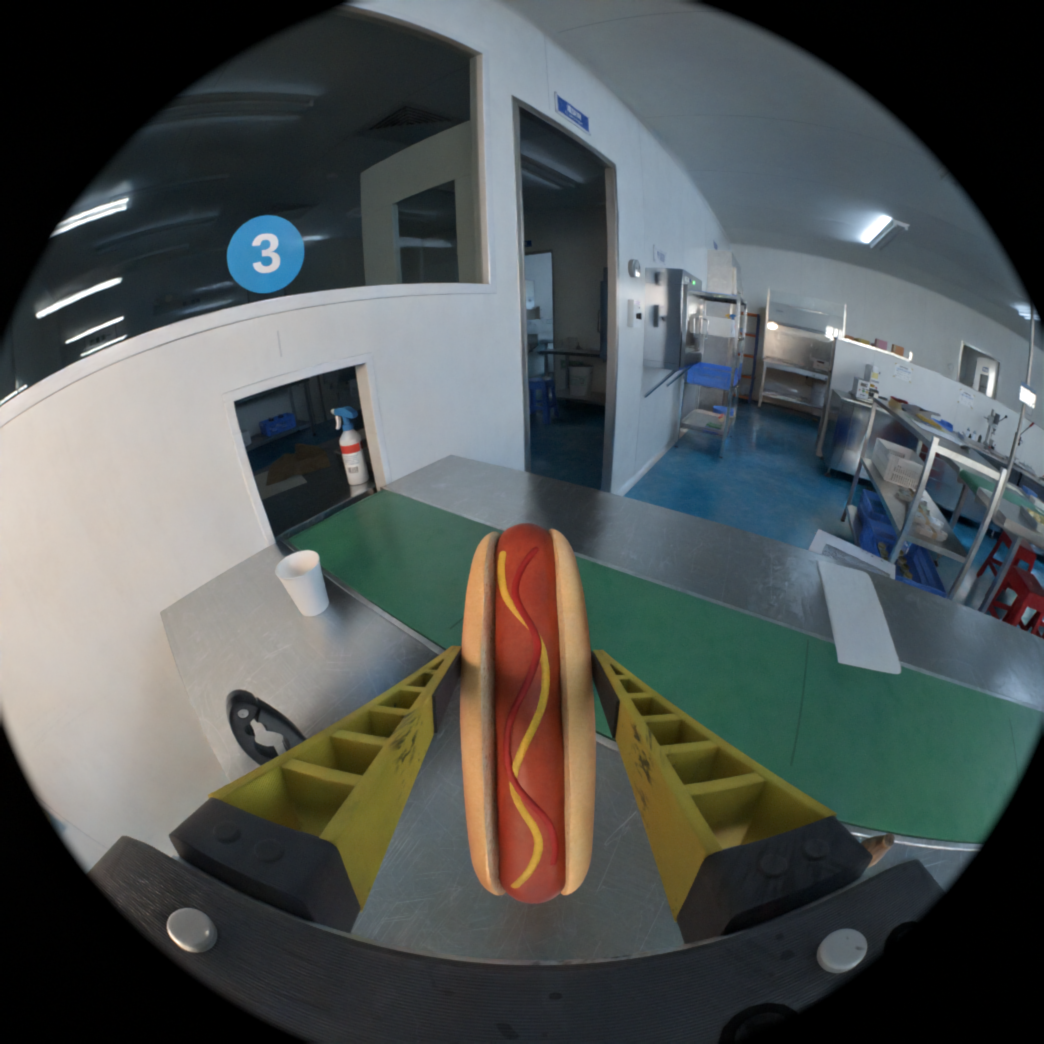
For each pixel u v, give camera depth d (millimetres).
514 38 622
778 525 2239
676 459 3233
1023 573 835
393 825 61
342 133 1448
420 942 203
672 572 664
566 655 128
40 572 310
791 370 4638
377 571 691
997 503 827
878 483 1606
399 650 529
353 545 769
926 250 1761
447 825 316
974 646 372
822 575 620
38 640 299
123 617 490
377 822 54
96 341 2034
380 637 551
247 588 646
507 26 562
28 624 278
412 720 82
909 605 509
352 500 1028
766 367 5335
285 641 533
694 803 50
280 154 1441
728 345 3933
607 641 533
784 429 4257
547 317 7044
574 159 2354
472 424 1259
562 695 127
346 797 54
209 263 2859
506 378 1331
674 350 2262
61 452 325
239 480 682
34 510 288
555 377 5202
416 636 552
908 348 3620
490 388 1278
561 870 97
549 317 7098
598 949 197
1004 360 2273
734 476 2918
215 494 642
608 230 1679
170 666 596
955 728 269
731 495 2620
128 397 424
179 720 615
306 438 4376
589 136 1205
